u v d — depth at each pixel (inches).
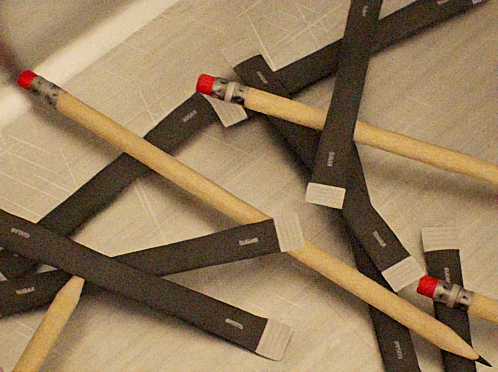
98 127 19.64
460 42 20.73
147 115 20.28
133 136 19.54
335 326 18.84
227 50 20.30
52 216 19.33
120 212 19.62
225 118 20.04
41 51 20.35
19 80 20.02
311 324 18.86
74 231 19.51
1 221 18.48
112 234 19.48
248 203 19.65
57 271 18.85
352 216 18.88
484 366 18.56
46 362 18.69
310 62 20.32
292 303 18.99
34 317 18.97
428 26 20.86
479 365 18.57
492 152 19.93
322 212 19.57
